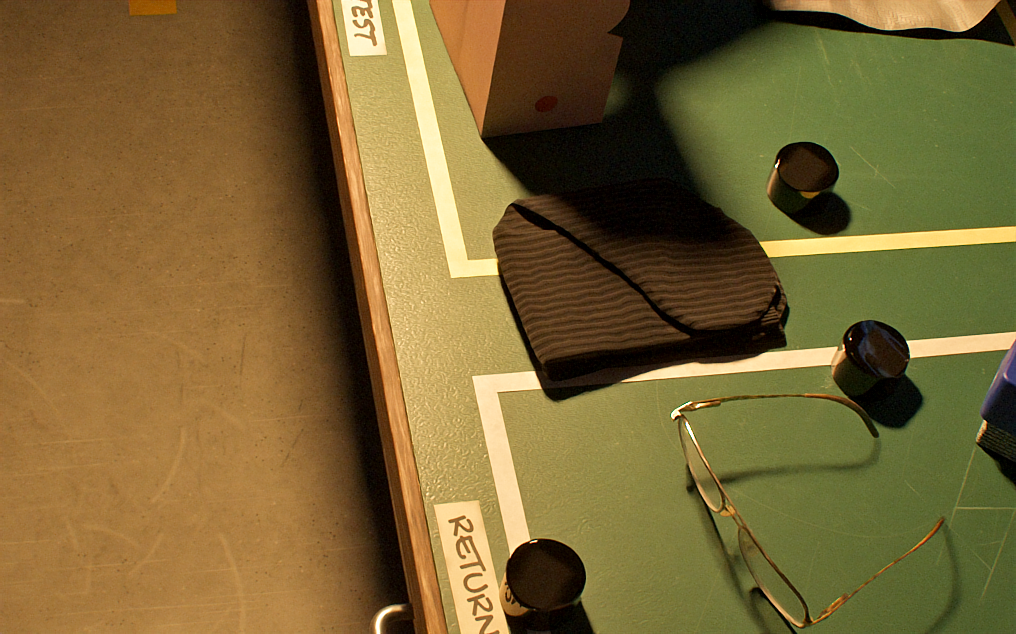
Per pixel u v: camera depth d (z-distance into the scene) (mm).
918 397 990
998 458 970
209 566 1700
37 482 1731
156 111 2062
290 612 1680
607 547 904
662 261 994
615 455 940
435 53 1113
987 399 948
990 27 1203
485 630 864
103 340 1849
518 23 996
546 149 1073
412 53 1110
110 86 2078
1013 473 965
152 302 1888
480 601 874
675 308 981
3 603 1644
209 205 1983
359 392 1851
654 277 985
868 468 955
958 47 1185
